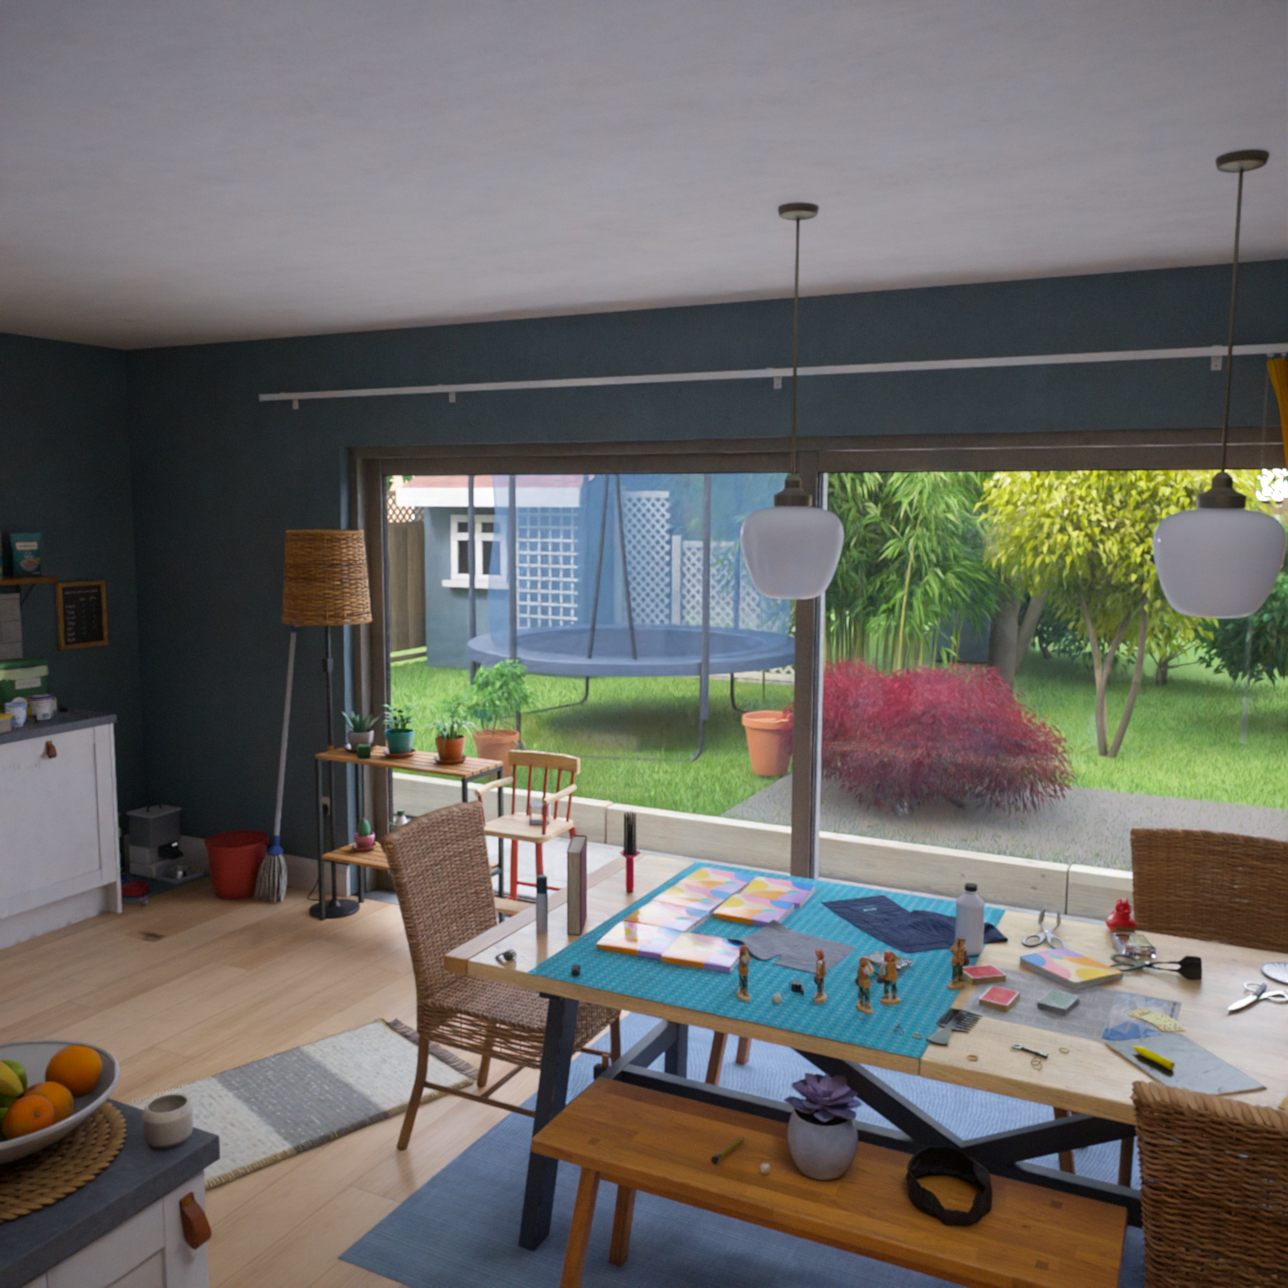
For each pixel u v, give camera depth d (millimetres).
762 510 3022
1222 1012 2570
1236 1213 1839
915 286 4032
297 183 2778
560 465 4928
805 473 4380
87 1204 1543
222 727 5787
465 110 2256
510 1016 3184
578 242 3385
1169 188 2778
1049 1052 2377
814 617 4428
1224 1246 1865
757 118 2293
